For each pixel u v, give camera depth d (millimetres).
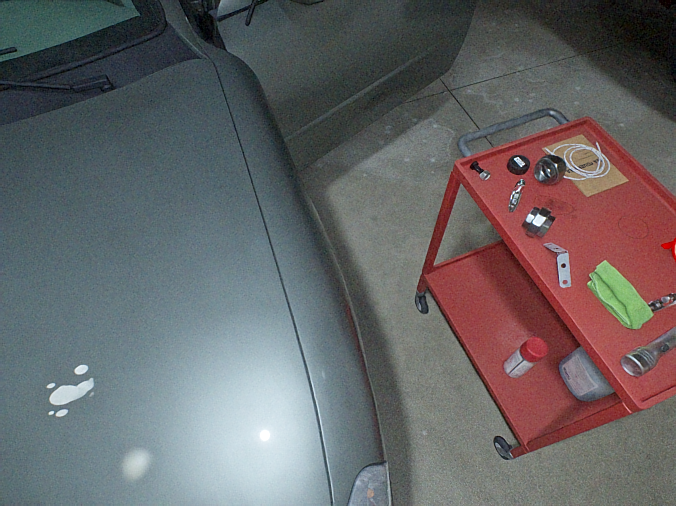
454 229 1984
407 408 1581
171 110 1044
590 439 1512
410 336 1723
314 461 768
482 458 1489
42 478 703
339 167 2198
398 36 1596
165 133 1012
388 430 1543
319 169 2195
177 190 949
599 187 1069
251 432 768
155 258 876
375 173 2172
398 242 1955
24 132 977
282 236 945
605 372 834
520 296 1539
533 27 2781
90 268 853
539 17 2837
